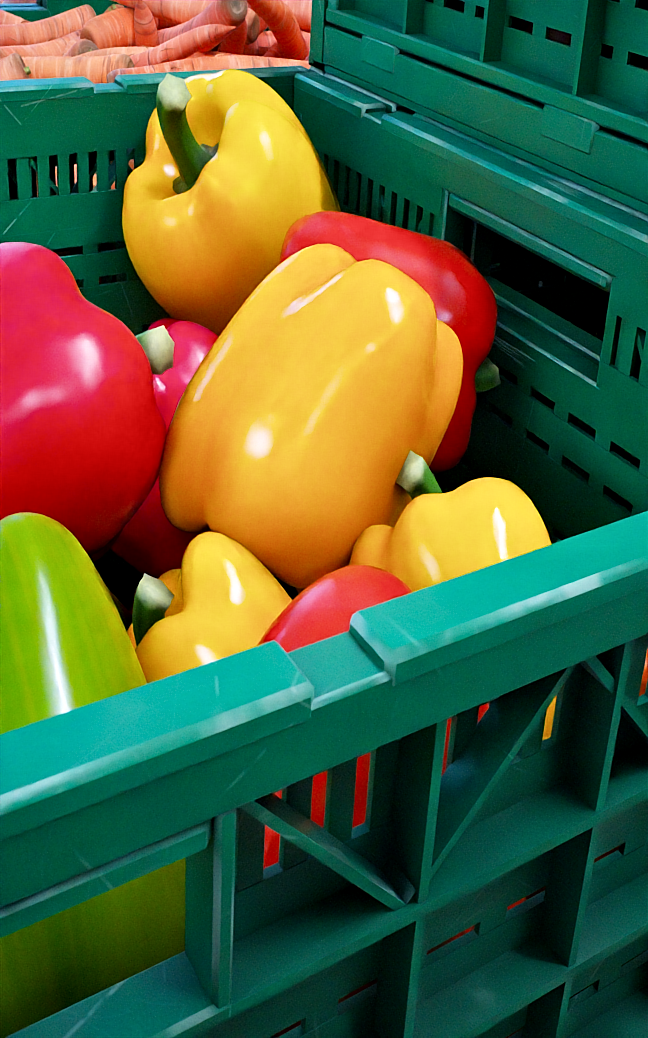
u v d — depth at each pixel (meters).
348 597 0.258
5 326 0.325
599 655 0.233
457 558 0.304
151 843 0.174
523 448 0.463
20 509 0.327
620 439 0.414
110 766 0.163
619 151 0.417
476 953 0.254
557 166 0.446
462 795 0.221
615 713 0.233
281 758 0.181
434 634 0.193
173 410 0.453
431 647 0.192
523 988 0.253
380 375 0.328
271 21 0.786
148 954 0.237
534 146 0.455
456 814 0.220
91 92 0.522
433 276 0.430
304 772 0.185
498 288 0.498
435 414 0.352
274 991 0.202
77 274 0.549
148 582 0.321
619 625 0.220
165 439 0.357
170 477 0.350
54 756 0.162
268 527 0.328
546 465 0.452
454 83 0.493
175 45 0.760
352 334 0.327
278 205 0.472
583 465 0.433
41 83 0.511
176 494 0.349
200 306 0.486
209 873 0.185
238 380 0.339
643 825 0.275
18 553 0.254
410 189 0.503
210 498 0.339
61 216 0.535
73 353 0.327
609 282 0.409
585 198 0.422
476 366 0.436
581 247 0.416
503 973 0.256
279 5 0.783
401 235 0.440
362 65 0.551
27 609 0.248
